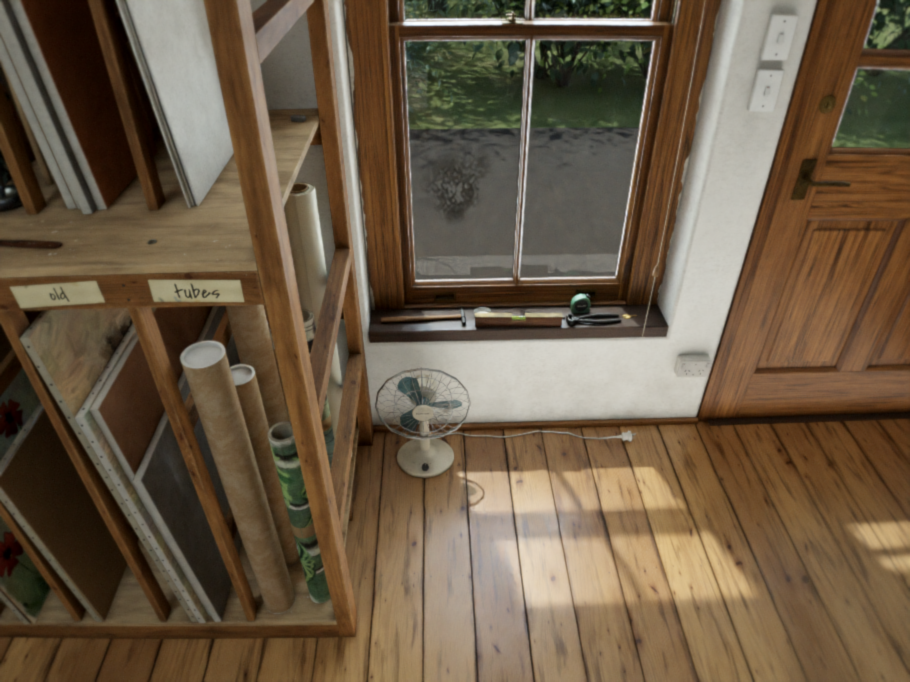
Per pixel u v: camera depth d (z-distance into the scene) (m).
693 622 1.867
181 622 1.777
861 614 1.871
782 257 2.093
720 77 1.774
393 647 1.817
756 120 1.812
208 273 1.094
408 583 1.981
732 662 1.768
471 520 2.170
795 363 2.394
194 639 1.830
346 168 1.870
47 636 1.815
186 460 1.378
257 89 0.941
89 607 1.727
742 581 1.971
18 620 1.769
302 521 1.600
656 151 1.993
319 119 1.691
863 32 1.667
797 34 1.670
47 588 1.835
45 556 1.581
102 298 1.117
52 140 1.146
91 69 1.225
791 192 1.952
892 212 2.000
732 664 1.764
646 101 1.936
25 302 1.117
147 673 1.748
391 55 1.826
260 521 1.564
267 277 1.103
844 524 2.133
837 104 1.787
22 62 1.061
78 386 1.313
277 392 1.725
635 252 2.223
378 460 2.385
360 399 2.297
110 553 1.839
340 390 2.072
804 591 1.939
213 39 0.868
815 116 1.807
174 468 1.580
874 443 2.430
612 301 2.347
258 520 1.557
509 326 2.245
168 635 1.816
